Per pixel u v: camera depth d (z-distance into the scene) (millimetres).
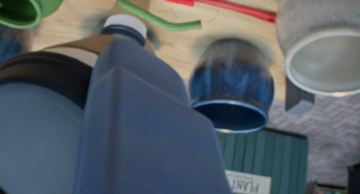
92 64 96
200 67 506
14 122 87
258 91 467
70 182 95
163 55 630
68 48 106
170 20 515
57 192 98
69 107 81
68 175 94
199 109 582
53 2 327
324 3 265
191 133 64
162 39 576
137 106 57
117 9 419
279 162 2945
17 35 500
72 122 85
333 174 4427
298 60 389
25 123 87
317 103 2362
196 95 506
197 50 586
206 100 479
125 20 406
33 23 341
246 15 456
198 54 598
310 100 509
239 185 2847
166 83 83
